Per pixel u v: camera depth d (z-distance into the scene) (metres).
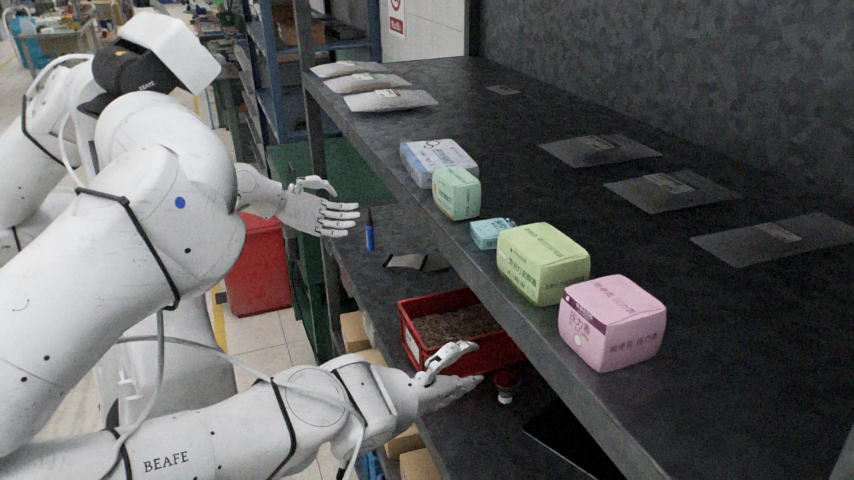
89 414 2.329
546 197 0.768
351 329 1.742
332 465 2.087
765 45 0.797
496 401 1.003
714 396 0.441
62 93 0.775
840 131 0.723
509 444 0.919
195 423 0.517
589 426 0.458
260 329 2.806
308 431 0.561
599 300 0.471
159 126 0.509
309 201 1.195
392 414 0.665
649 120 1.036
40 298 0.400
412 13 2.095
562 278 0.537
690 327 0.516
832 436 0.404
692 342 0.498
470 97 1.224
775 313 0.532
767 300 0.551
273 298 2.884
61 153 0.768
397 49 2.328
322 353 2.132
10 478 0.402
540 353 0.515
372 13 2.454
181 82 0.630
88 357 0.426
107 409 0.834
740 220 0.699
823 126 0.742
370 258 1.445
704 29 0.888
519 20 1.390
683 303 0.549
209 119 5.963
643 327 0.457
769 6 0.782
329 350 2.320
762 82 0.812
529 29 1.355
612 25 1.083
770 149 0.819
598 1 1.108
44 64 8.336
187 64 0.619
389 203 1.743
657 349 0.478
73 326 0.409
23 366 0.390
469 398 1.010
